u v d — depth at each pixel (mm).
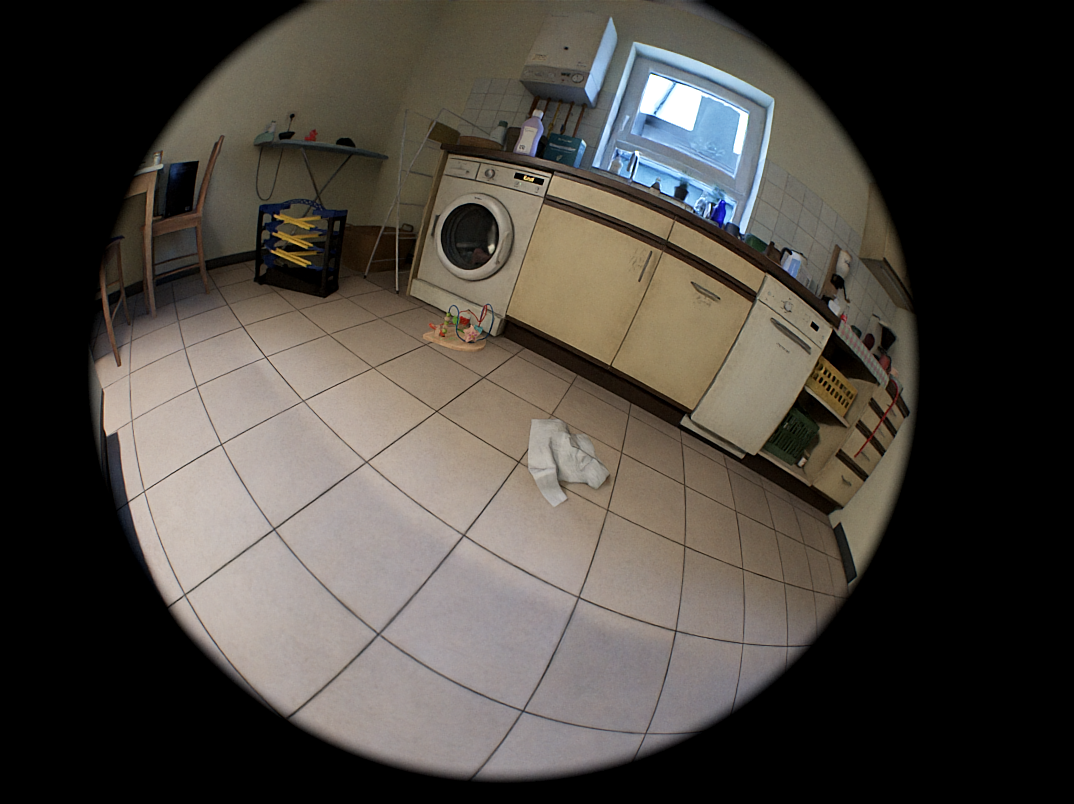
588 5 867
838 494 783
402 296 1642
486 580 507
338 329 1140
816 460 935
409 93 1733
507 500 711
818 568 537
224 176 974
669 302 1077
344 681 227
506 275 1394
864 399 664
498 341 1496
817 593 415
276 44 557
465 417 940
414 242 2219
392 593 422
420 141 1875
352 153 1620
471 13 1185
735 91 889
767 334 895
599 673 340
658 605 498
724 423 1094
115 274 468
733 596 505
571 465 864
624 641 411
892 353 640
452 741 176
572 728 219
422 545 537
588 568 582
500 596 482
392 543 517
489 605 458
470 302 1529
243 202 1221
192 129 531
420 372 1072
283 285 1293
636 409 1324
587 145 1432
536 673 337
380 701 218
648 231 1020
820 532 751
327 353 981
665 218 968
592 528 692
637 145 1428
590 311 1246
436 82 1610
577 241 1166
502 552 577
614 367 1277
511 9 1077
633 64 1143
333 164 1696
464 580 495
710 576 578
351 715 168
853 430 706
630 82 1241
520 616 449
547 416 1076
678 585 553
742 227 1252
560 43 959
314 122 1309
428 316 1507
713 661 322
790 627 330
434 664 319
